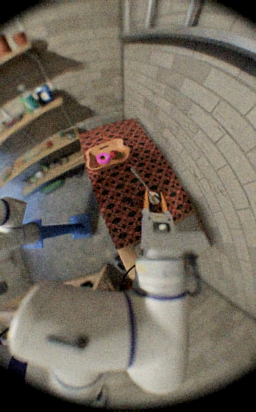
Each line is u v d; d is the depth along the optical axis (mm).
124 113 936
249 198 218
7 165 686
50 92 367
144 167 623
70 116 711
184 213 546
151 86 390
